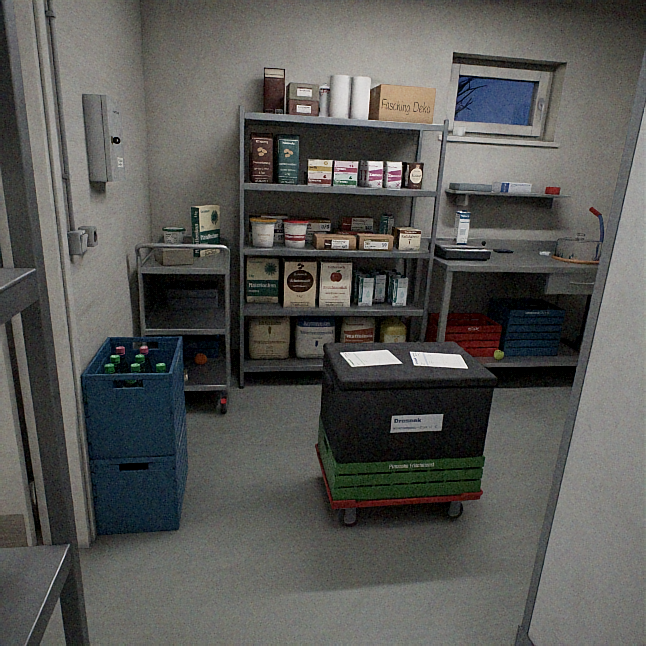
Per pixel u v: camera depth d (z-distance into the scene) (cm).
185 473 223.3
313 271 314.2
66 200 163.5
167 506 193.5
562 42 332.5
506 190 341.2
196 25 296.8
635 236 88.0
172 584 172.7
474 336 335.7
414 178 306.3
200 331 272.2
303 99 282.8
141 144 292.6
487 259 326.2
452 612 167.3
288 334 329.6
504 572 185.2
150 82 302.0
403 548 194.3
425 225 355.7
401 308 327.8
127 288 254.1
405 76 323.6
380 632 158.8
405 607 168.3
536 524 211.4
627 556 90.1
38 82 140.1
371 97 307.8
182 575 176.6
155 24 293.4
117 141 189.9
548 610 113.0
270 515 208.7
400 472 196.1
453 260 316.3
